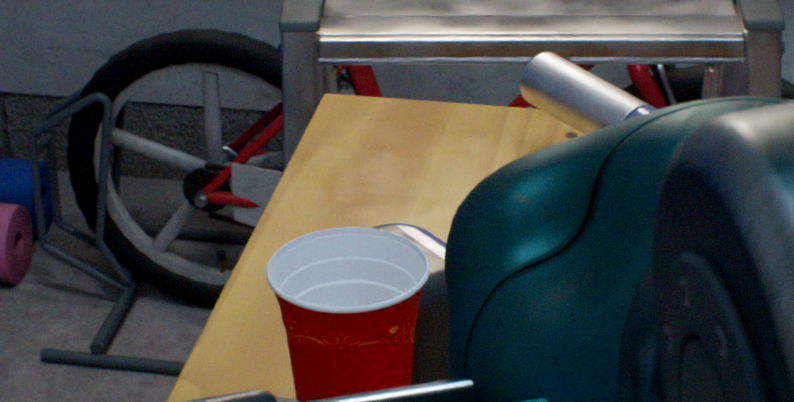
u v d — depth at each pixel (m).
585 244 0.357
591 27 1.812
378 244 1.072
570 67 1.322
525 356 0.343
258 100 3.086
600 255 0.351
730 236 0.211
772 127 0.217
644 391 0.265
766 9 1.797
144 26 3.064
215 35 2.659
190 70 2.689
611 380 0.334
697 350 0.227
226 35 2.661
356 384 1.036
